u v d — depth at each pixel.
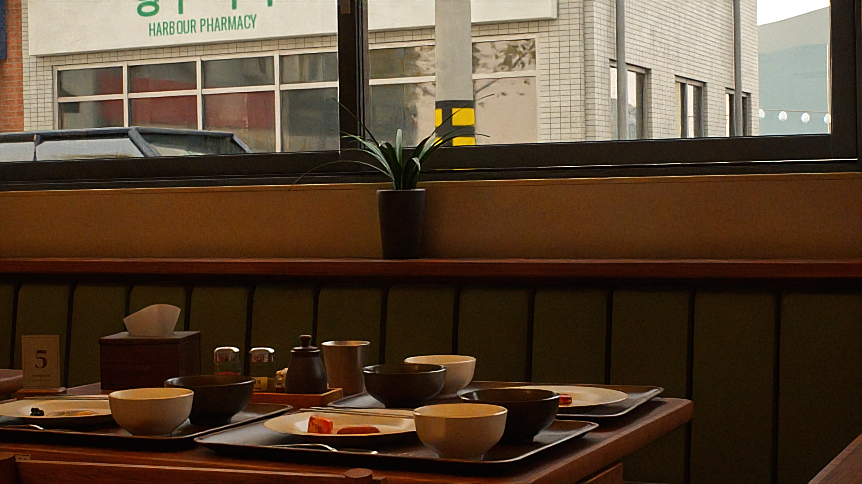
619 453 1.836
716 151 2.795
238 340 2.951
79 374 3.105
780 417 2.487
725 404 2.520
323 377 2.162
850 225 2.562
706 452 2.531
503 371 2.701
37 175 3.527
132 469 1.338
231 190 3.097
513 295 2.716
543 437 1.833
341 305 2.862
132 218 3.206
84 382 3.098
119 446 1.838
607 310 2.645
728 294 2.549
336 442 1.795
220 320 2.974
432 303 2.784
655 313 2.595
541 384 2.246
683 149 2.822
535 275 2.679
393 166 2.828
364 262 2.825
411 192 2.816
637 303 2.613
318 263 2.868
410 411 1.943
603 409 2.062
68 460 1.793
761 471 2.487
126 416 1.839
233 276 3.010
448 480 1.583
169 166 3.364
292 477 1.299
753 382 2.506
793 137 2.732
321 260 2.868
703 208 2.672
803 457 2.458
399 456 1.633
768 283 2.549
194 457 1.752
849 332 2.449
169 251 3.168
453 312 2.768
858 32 2.662
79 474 1.361
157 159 3.378
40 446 1.847
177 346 2.385
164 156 3.379
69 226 3.280
